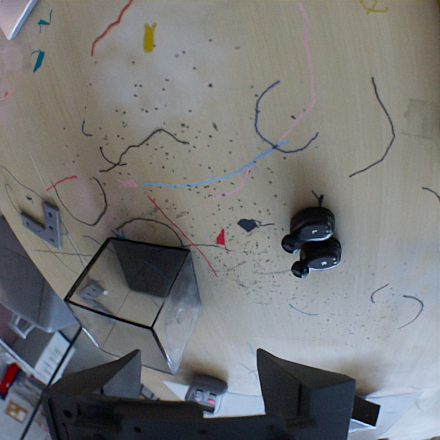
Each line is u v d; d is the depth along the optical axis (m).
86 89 0.170
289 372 0.117
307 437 0.073
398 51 0.112
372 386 0.321
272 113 0.154
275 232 0.203
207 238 0.223
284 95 0.146
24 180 0.243
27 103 0.187
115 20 0.137
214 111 0.162
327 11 0.112
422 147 0.138
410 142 0.139
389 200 0.165
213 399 0.390
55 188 0.236
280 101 0.149
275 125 0.158
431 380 0.291
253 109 0.156
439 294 0.198
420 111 0.127
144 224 0.231
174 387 0.481
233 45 0.136
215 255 0.232
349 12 0.108
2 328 2.890
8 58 0.163
